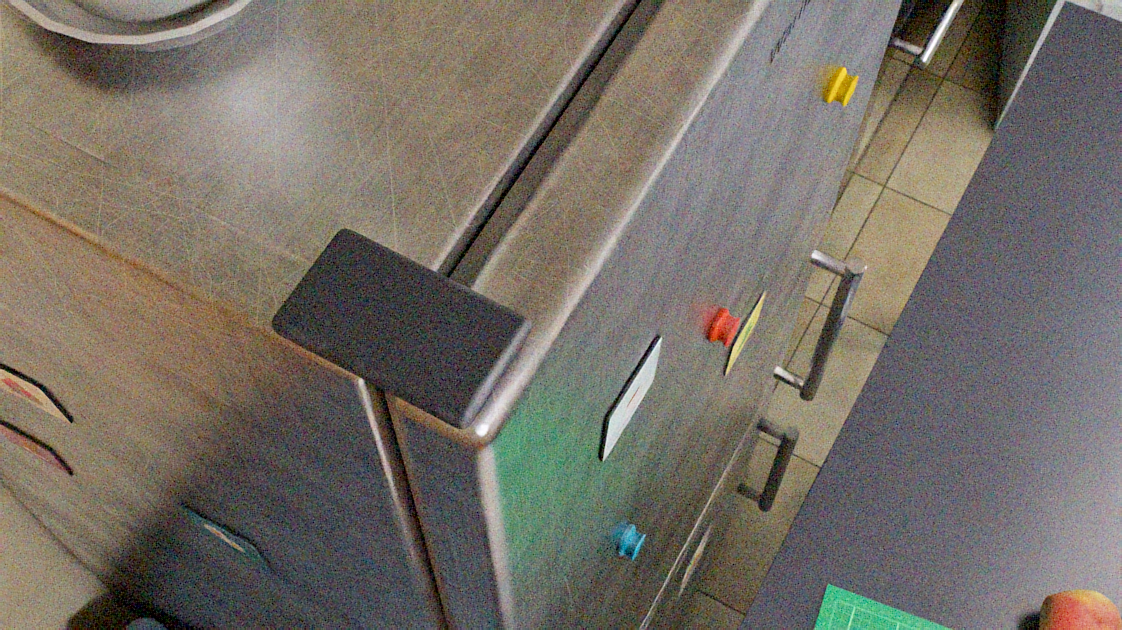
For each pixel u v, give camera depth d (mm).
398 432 655
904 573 1524
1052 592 1514
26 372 937
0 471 1431
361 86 659
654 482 1156
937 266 1714
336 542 871
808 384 1753
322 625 1173
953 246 1728
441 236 618
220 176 634
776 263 1243
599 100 662
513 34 674
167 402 797
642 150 645
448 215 623
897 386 1635
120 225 621
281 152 640
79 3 670
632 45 682
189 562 1274
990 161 1790
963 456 1591
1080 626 1420
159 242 617
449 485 639
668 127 653
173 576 1412
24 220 645
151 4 657
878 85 2192
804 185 1167
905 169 2882
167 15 668
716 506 1931
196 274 609
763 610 1504
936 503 1563
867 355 2671
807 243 1416
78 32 649
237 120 649
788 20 759
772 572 1525
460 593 808
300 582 1057
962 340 1664
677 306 855
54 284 711
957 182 2865
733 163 806
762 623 1497
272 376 644
